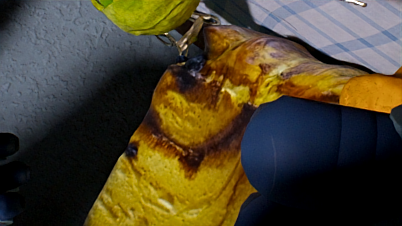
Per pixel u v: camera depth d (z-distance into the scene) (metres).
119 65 0.728
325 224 0.101
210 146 0.431
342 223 0.102
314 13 0.421
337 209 0.093
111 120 0.720
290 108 0.094
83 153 0.713
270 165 0.091
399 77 0.297
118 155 0.717
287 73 0.424
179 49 0.544
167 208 0.426
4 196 0.420
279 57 0.438
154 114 0.453
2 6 0.718
